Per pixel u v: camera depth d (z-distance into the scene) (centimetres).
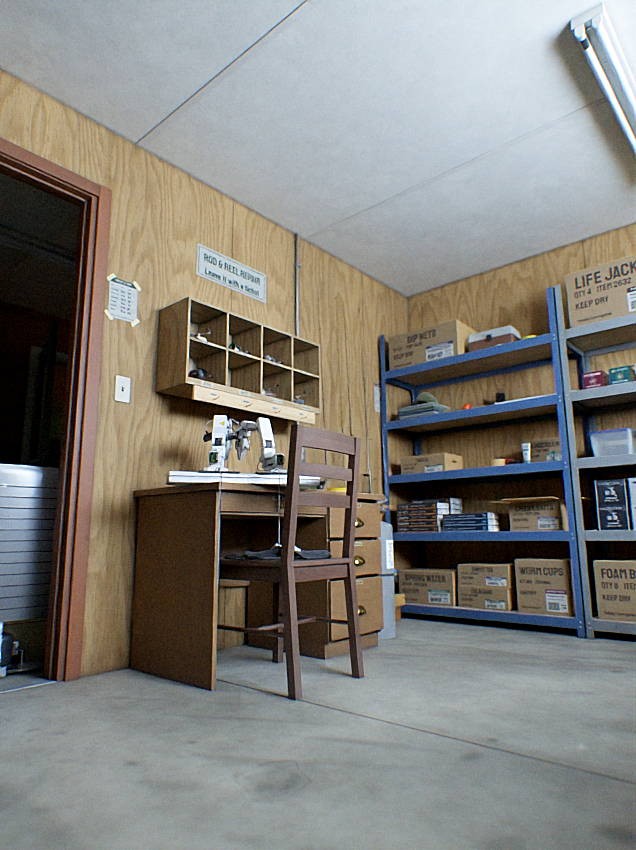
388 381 414.0
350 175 303.2
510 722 166.4
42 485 244.7
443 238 368.7
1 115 229.7
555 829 106.1
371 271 413.9
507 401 353.7
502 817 110.7
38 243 363.9
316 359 326.4
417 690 201.5
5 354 457.9
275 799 119.2
